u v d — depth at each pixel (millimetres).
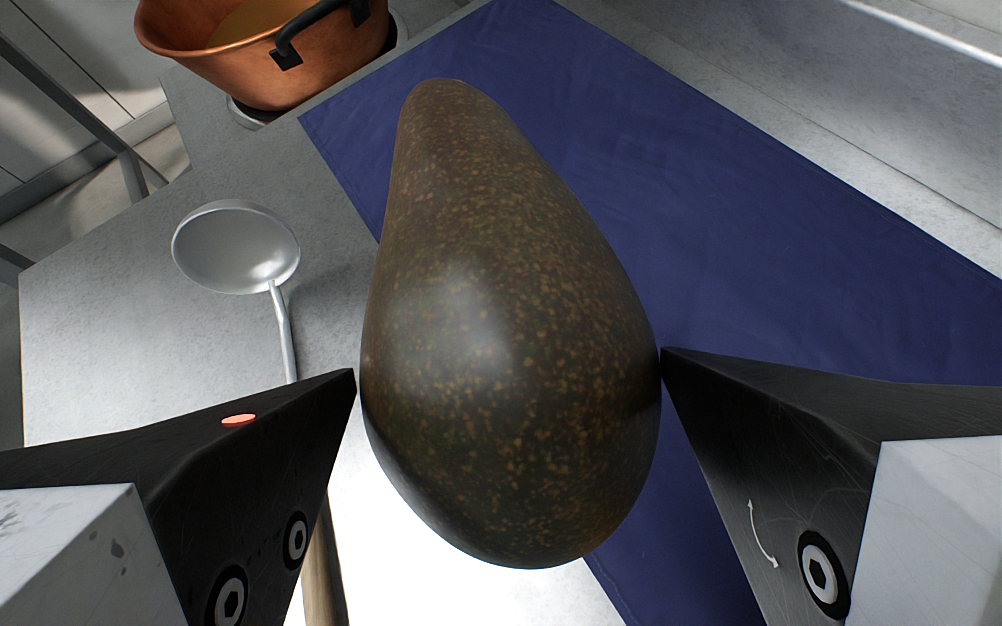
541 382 80
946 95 287
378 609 282
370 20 691
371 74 535
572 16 503
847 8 306
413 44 545
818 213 337
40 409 414
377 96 513
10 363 1701
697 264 338
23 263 892
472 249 88
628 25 478
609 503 88
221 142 785
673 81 427
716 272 333
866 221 326
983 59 263
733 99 403
